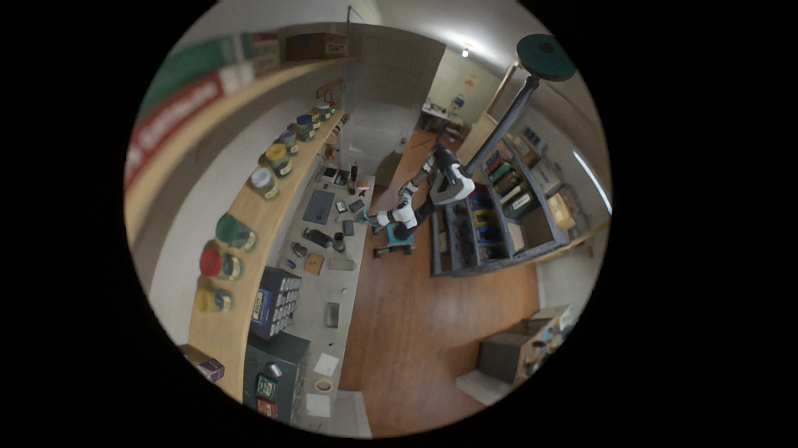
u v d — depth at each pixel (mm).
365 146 1740
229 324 152
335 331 538
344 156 1930
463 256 1290
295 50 277
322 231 862
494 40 558
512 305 1272
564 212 316
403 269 1610
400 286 1483
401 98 1159
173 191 127
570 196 1154
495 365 506
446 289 1491
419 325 1205
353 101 1262
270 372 194
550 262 1361
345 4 420
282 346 337
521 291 1411
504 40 442
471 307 1330
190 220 179
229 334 136
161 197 96
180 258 135
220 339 115
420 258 1717
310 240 815
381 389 658
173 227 127
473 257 1245
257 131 380
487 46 792
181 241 146
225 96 93
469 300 1394
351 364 860
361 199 1044
